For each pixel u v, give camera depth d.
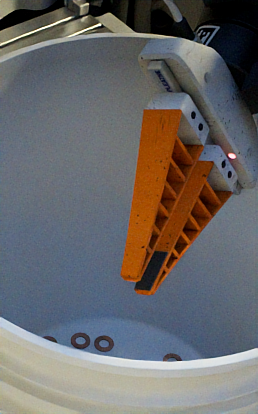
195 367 0.423
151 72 0.441
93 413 0.461
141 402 0.449
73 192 0.703
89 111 0.634
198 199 0.480
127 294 0.829
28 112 0.609
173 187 0.466
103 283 0.816
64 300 0.825
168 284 0.800
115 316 0.861
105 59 0.596
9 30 1.162
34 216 0.705
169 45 0.435
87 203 0.719
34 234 0.723
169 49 0.433
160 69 0.435
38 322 0.833
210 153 0.486
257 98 0.476
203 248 0.739
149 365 0.421
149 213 0.449
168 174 0.462
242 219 0.682
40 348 0.425
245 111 0.497
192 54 0.438
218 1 0.477
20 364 0.456
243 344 0.766
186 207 0.477
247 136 0.505
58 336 0.849
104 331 0.857
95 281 0.812
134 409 0.463
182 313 0.823
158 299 0.824
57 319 0.847
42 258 0.756
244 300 0.737
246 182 0.527
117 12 1.720
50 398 0.464
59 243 0.751
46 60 0.580
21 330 0.429
